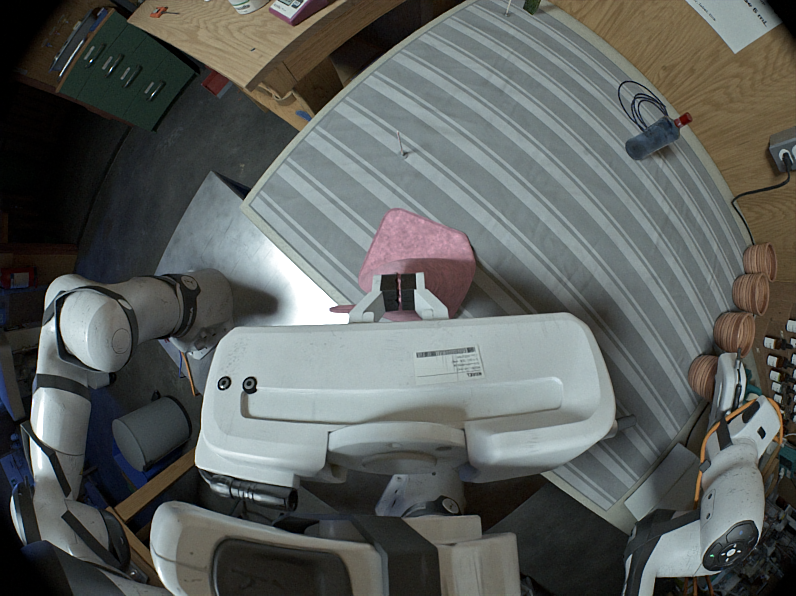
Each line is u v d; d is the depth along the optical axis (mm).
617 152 375
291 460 99
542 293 402
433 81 383
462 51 374
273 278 558
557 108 375
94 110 769
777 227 264
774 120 130
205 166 1175
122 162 1202
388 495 576
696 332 389
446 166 394
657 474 397
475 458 98
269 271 557
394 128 393
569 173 384
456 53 375
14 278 577
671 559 147
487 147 389
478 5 360
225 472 104
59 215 1288
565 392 114
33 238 1366
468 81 379
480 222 399
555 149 382
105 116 931
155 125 1134
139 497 672
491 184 393
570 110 374
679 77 279
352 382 123
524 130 383
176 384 1284
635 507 384
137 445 868
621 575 1274
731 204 359
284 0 225
